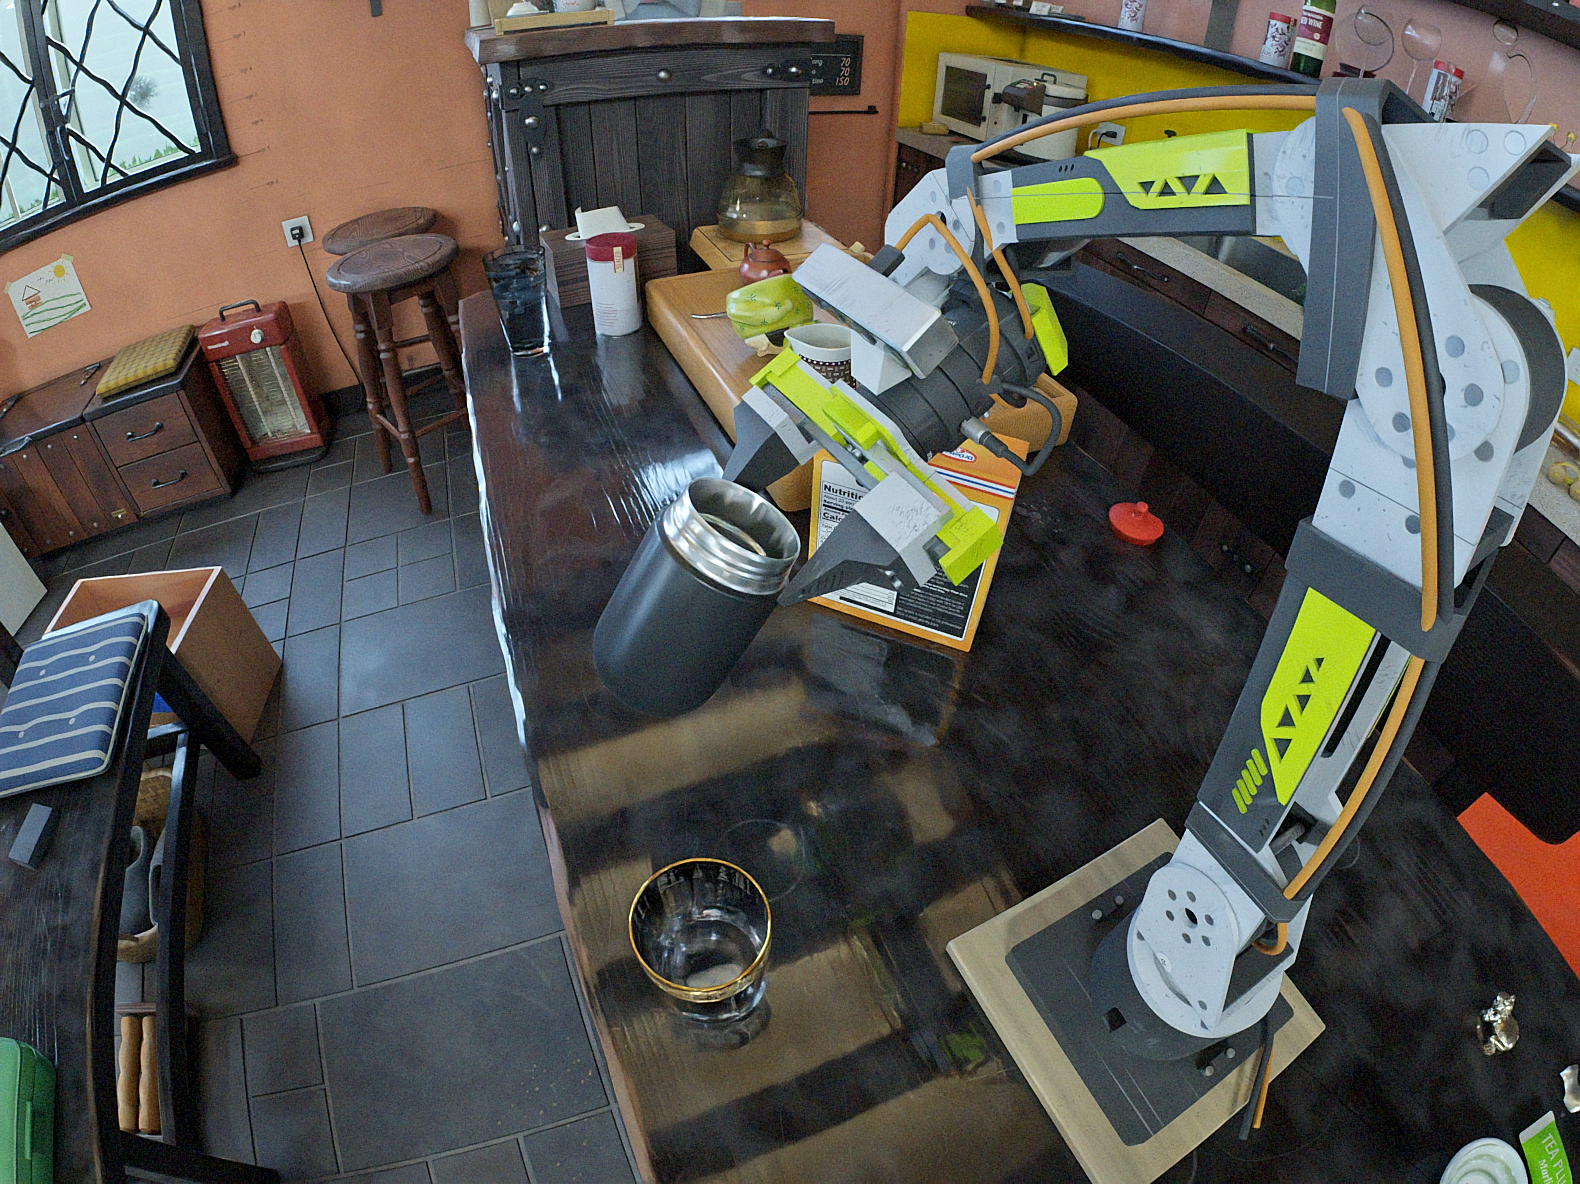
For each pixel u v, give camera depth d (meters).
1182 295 1.552
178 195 1.581
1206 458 0.797
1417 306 0.134
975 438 0.373
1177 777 0.527
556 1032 0.985
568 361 0.980
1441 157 0.135
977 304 0.366
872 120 2.372
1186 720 0.568
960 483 0.513
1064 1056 0.369
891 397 0.371
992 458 0.515
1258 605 1.586
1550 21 0.707
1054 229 0.278
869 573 0.378
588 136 1.138
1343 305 0.174
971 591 0.573
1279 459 0.701
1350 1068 0.351
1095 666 0.610
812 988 0.413
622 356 0.992
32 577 1.519
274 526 1.825
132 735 0.816
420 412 2.267
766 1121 0.353
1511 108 0.984
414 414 2.258
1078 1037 0.365
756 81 1.156
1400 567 0.185
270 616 1.577
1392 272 0.135
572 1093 0.919
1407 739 0.190
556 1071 0.941
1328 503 0.205
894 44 2.199
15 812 0.682
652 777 0.520
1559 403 0.154
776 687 0.585
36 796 0.708
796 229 1.202
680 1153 0.337
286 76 1.533
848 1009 0.404
